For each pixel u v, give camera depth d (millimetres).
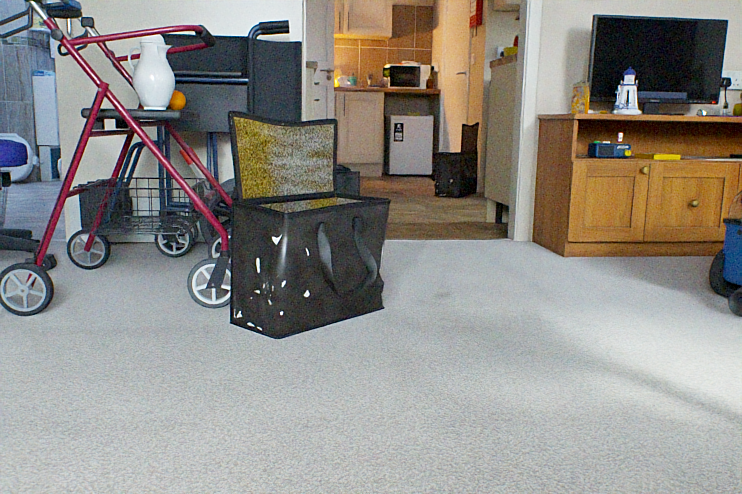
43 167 5720
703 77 2955
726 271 2143
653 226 2824
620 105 2770
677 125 3169
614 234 2809
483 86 5366
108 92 1818
